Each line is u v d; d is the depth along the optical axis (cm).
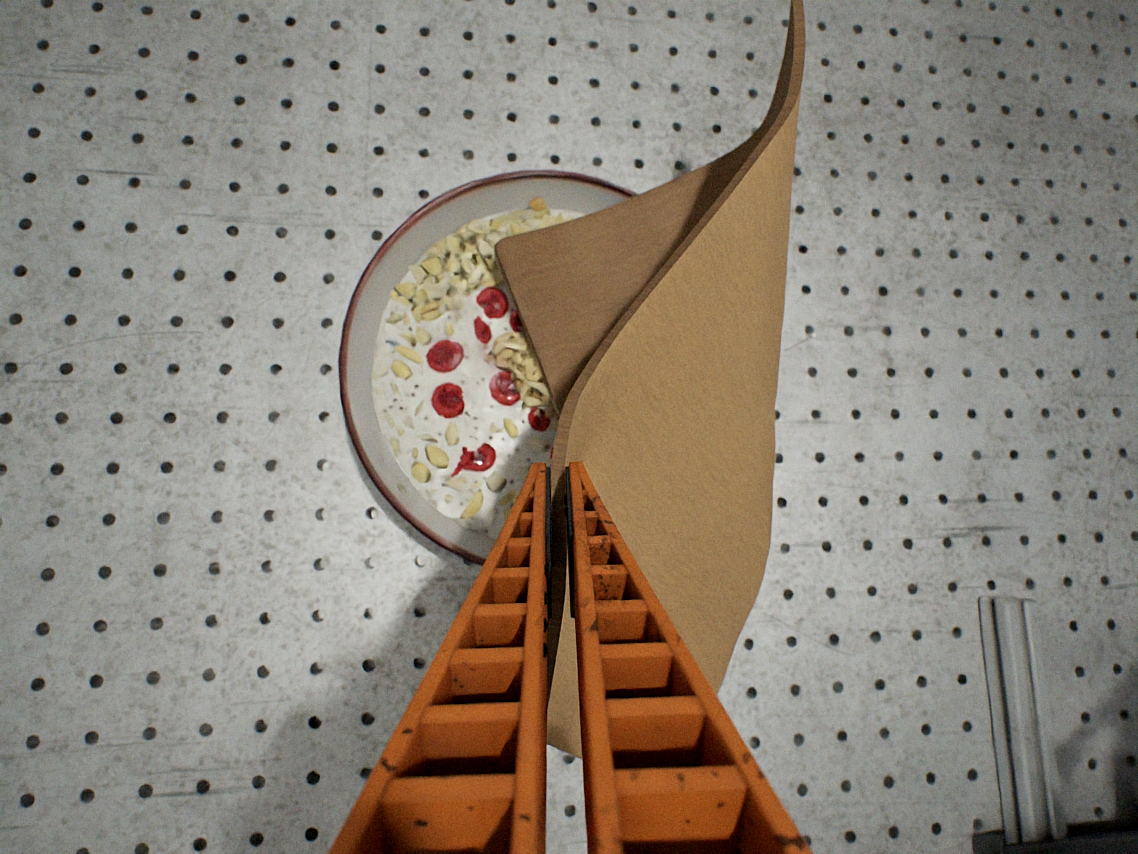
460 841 7.6
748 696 33.6
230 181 33.3
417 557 32.8
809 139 38.3
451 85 35.8
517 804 7.2
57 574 29.6
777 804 7.2
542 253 29.7
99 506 30.3
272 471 32.3
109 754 28.9
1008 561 36.1
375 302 29.5
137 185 33.4
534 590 11.4
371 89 35.1
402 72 35.5
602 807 7.2
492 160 35.4
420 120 35.2
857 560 34.9
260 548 31.0
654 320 20.0
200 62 34.0
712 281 21.1
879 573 35.0
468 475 29.6
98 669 29.3
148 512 30.5
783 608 34.0
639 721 8.6
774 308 24.6
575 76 36.9
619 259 30.6
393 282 30.2
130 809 28.7
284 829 29.4
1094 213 40.3
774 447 26.6
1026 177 40.0
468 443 29.8
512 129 35.9
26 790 28.3
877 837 32.9
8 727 28.5
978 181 40.0
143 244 32.3
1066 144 40.8
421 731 8.5
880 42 40.0
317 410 32.3
